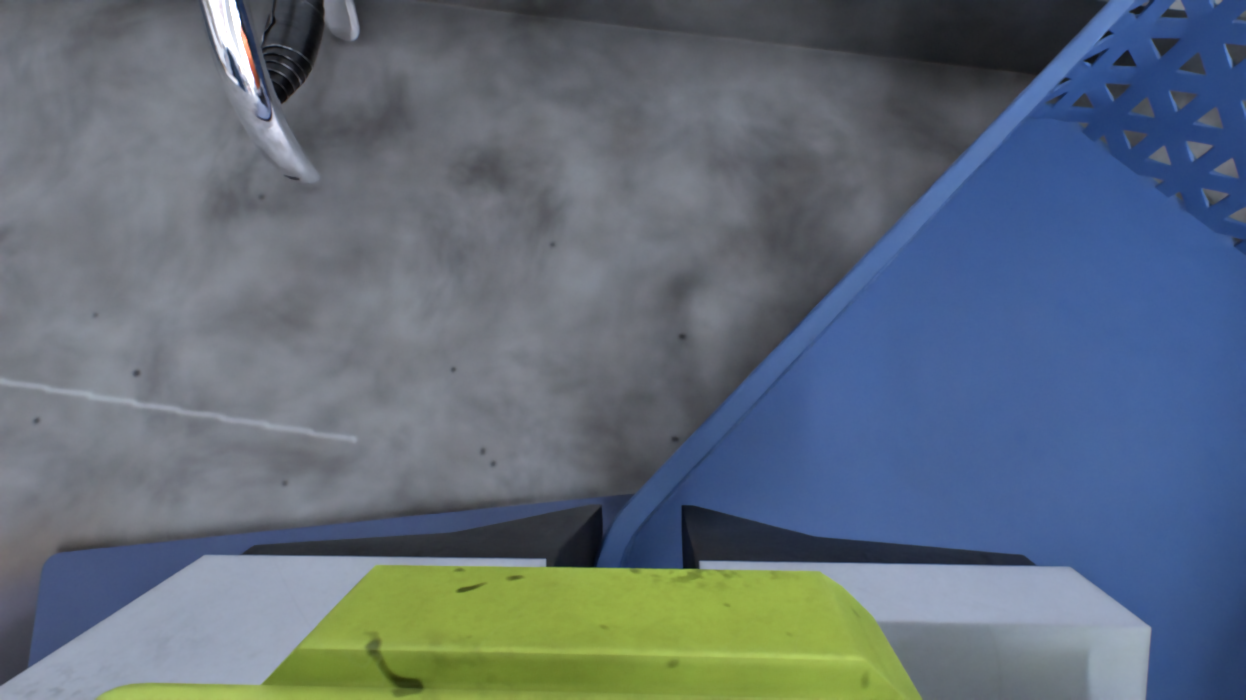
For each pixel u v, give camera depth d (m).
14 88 0.261
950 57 0.276
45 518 0.216
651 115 0.268
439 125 0.263
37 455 0.221
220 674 0.051
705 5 0.264
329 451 0.225
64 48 0.267
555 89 0.270
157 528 0.216
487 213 0.253
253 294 0.240
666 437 0.231
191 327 0.236
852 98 0.273
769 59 0.278
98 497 0.218
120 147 0.255
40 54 0.265
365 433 0.227
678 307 0.245
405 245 0.248
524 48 0.275
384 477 0.223
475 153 0.260
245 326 0.237
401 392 0.232
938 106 0.274
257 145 0.224
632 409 0.233
